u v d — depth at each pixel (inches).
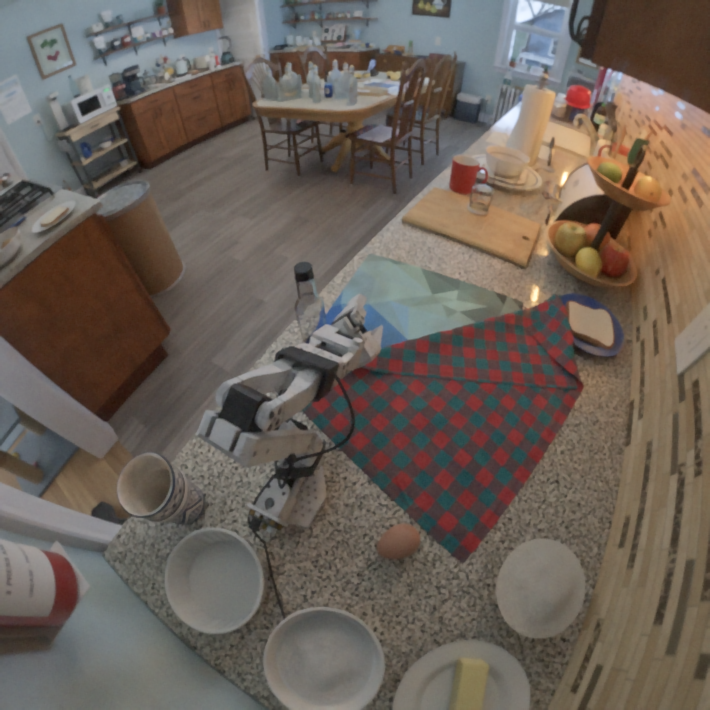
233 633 13.01
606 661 9.27
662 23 9.28
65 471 51.32
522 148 39.31
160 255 72.08
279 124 104.28
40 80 75.72
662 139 25.80
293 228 92.67
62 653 6.25
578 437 18.70
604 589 12.67
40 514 11.82
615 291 26.54
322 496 16.67
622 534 13.88
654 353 18.71
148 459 14.18
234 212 99.82
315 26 156.56
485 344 22.68
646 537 11.89
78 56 82.70
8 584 4.92
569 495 16.68
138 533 15.58
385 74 113.08
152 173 127.85
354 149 96.72
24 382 35.23
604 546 14.77
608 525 15.42
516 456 18.18
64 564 7.43
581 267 25.39
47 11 58.94
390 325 23.82
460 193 35.59
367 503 17.01
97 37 83.62
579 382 20.77
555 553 13.38
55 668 5.46
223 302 75.85
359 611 13.86
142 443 55.59
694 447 11.41
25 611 5.17
